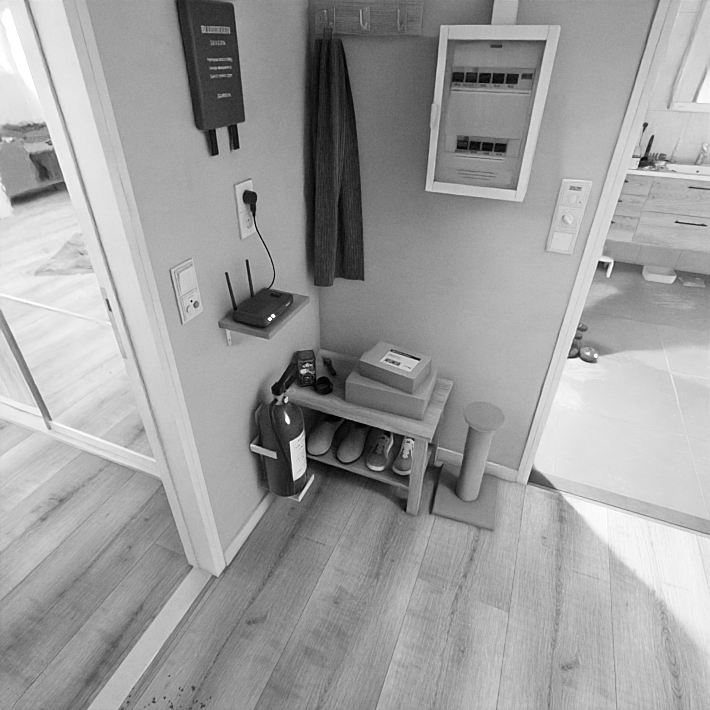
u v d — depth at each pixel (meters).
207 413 1.379
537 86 1.188
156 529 1.817
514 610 1.569
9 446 2.180
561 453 2.176
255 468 1.750
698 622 1.542
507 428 1.908
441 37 1.213
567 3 1.167
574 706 1.342
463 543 1.778
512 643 1.482
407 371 1.641
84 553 1.729
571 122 1.291
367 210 1.658
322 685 1.380
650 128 3.562
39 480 2.013
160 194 1.026
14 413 2.236
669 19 1.107
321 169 1.548
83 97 0.823
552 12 1.187
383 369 1.658
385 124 1.484
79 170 0.916
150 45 0.918
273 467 1.667
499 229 1.514
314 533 1.808
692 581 1.660
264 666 1.421
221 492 1.556
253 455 1.711
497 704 1.345
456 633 1.506
